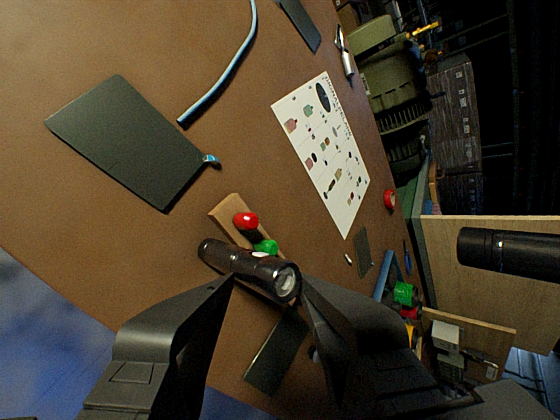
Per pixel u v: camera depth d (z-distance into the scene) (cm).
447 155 207.1
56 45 11.6
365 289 44.3
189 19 18.9
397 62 64.2
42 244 10.9
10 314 15.1
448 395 202.3
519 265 8.1
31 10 10.5
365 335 5.8
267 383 22.3
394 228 63.0
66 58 12.0
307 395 27.8
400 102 70.7
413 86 67.8
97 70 13.4
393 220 62.7
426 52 74.6
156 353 5.2
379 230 52.8
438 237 76.5
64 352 17.6
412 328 52.4
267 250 19.2
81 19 12.5
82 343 18.8
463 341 79.4
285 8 30.0
